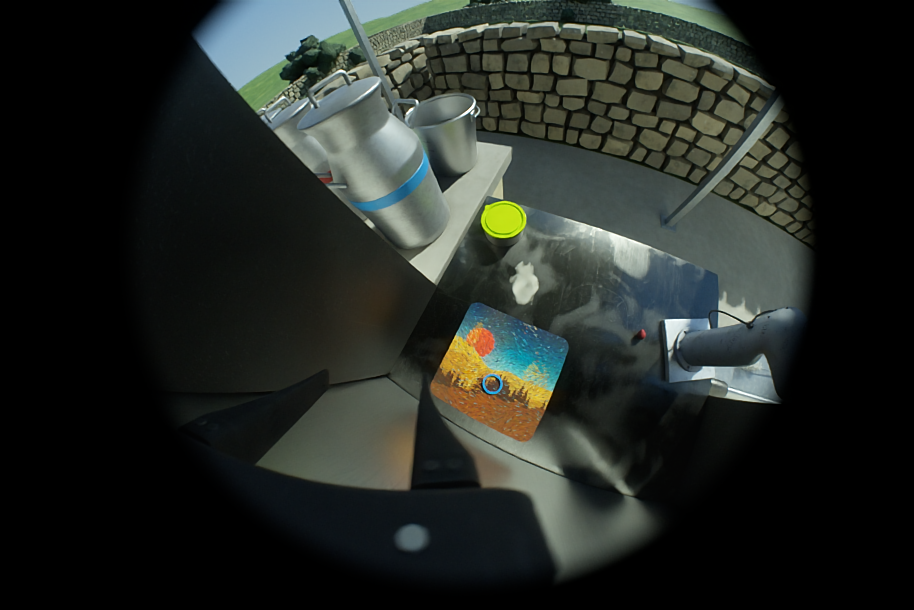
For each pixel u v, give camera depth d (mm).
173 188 77
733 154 602
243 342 158
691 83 829
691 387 321
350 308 312
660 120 1219
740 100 642
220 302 131
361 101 298
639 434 313
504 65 1544
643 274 492
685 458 239
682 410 303
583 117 1560
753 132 448
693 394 311
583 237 586
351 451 196
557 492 248
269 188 154
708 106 847
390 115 400
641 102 1171
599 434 342
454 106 736
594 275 526
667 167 1454
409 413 377
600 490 263
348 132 330
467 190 768
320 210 216
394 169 414
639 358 399
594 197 1523
